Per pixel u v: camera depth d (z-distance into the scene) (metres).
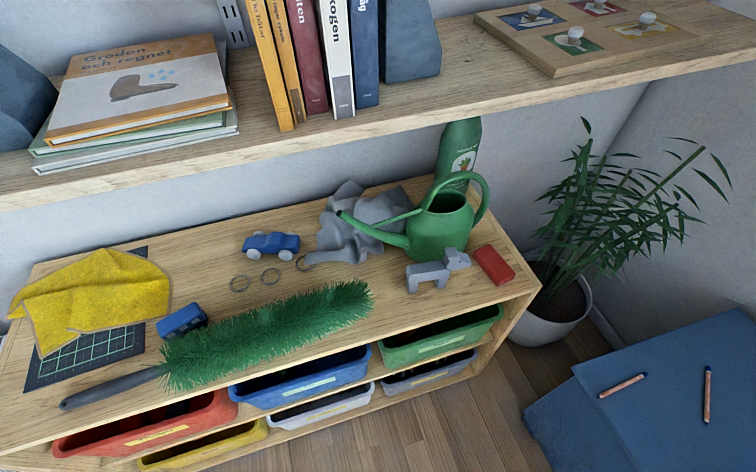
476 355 0.932
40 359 0.565
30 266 0.710
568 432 0.794
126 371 0.553
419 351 0.752
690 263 0.855
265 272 0.665
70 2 0.429
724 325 0.724
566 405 0.776
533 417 0.939
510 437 1.001
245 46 0.512
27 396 0.532
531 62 0.459
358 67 0.363
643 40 0.468
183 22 0.478
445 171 0.701
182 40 0.452
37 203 0.337
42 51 0.456
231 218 0.774
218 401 0.635
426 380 0.980
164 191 0.671
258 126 0.383
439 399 1.069
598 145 0.975
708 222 0.794
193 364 0.512
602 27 0.497
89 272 0.668
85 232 0.688
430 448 0.988
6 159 0.356
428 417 1.038
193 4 0.466
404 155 0.786
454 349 0.840
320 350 0.567
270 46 0.309
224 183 0.698
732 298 0.784
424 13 0.382
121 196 0.651
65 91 0.375
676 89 0.790
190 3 0.465
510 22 0.518
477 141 0.666
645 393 0.645
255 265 0.676
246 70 0.466
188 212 0.726
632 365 0.678
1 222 0.619
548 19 0.522
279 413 0.940
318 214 0.757
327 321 0.530
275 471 0.962
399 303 0.618
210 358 0.514
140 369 0.554
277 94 0.343
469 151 0.671
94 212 0.660
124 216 0.687
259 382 0.796
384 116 0.390
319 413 0.895
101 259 0.675
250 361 0.519
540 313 1.016
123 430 0.706
